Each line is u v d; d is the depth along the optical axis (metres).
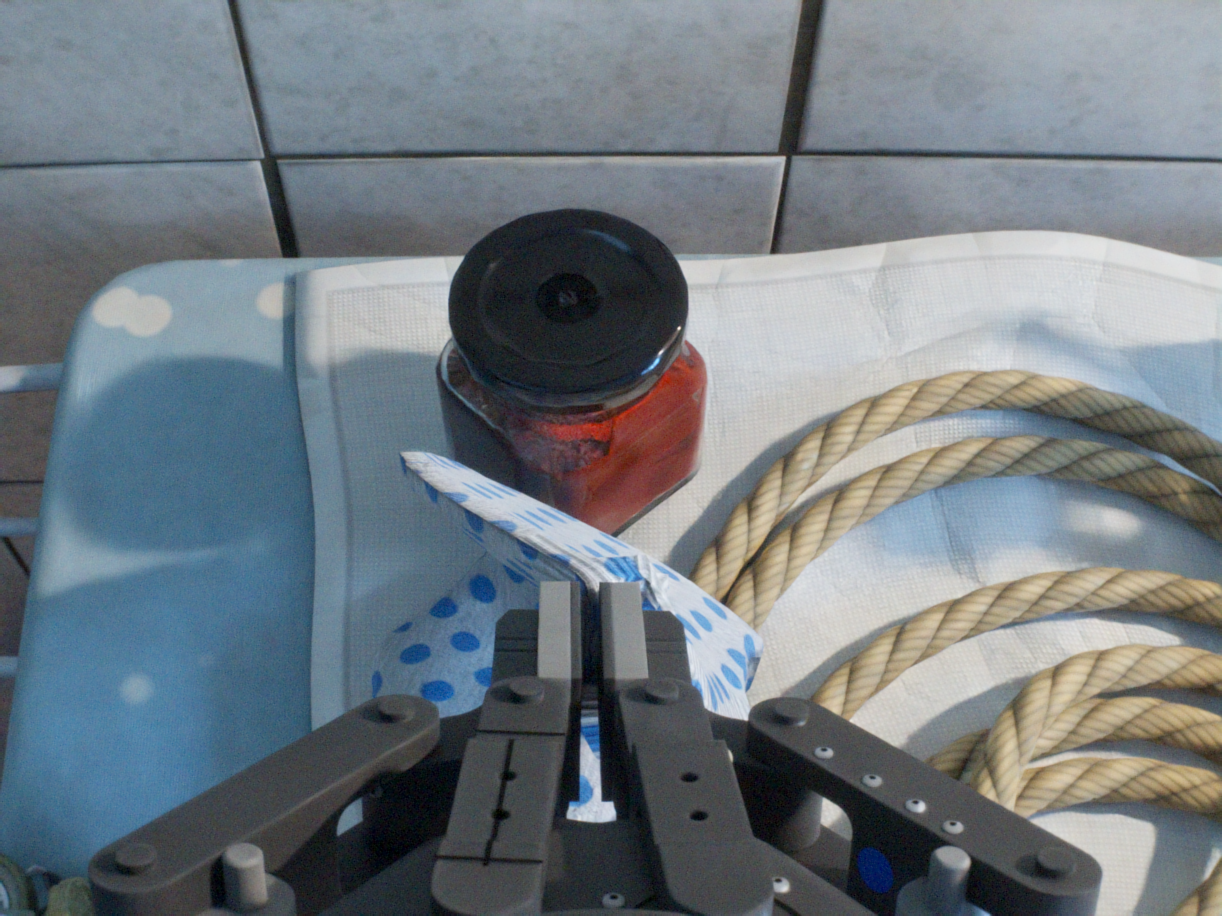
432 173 0.517
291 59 0.470
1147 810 0.407
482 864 0.192
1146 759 0.404
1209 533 0.439
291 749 0.229
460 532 0.438
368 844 0.242
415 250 0.552
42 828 0.399
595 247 0.398
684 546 0.439
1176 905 0.395
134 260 0.551
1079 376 0.467
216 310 0.473
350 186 0.521
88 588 0.430
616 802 0.250
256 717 0.415
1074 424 0.460
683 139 0.507
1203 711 0.410
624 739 0.237
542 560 0.302
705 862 0.194
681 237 0.549
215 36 0.460
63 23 0.452
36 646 0.423
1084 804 0.408
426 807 0.238
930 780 0.225
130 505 0.442
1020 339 0.472
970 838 0.212
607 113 0.495
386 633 0.424
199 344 0.467
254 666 0.421
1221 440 0.459
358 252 0.552
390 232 0.543
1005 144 0.511
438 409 0.456
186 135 0.496
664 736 0.235
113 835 0.399
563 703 0.243
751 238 0.550
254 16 0.454
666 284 0.392
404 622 0.425
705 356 0.467
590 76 0.481
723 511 0.444
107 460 0.449
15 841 0.397
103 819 0.400
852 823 0.226
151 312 0.472
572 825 0.217
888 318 0.475
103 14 0.450
